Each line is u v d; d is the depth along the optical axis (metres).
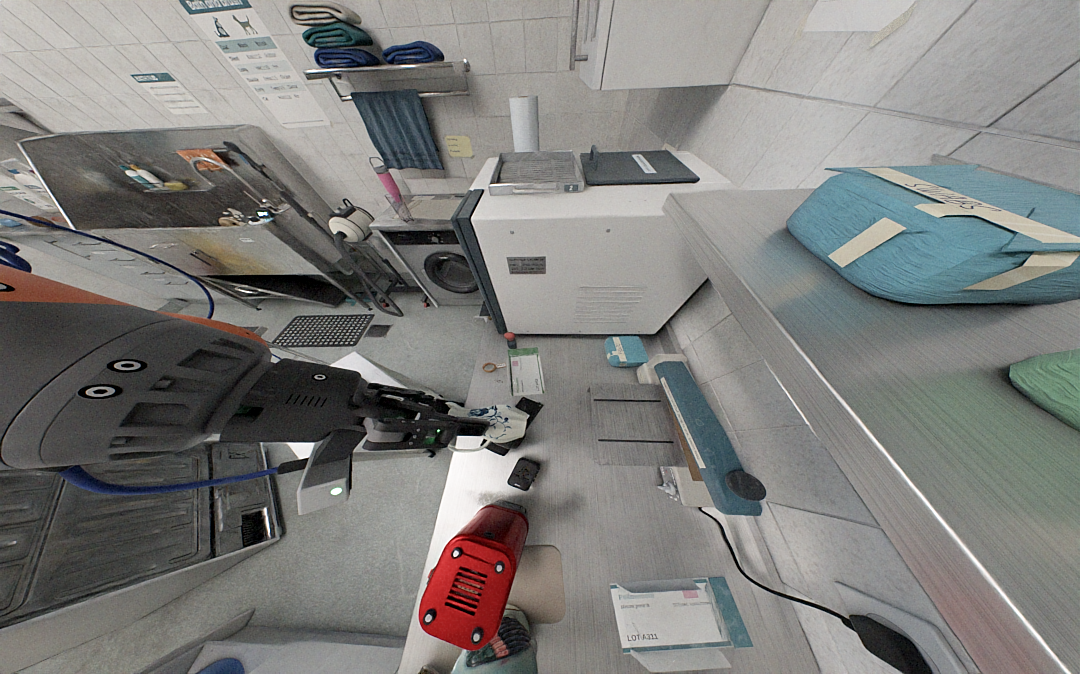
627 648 0.352
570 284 0.505
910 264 0.122
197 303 2.264
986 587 0.068
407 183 1.529
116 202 1.474
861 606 0.260
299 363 0.152
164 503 0.885
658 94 0.800
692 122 0.603
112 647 0.922
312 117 1.229
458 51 1.012
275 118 1.238
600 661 0.346
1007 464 0.085
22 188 1.470
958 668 0.199
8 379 0.078
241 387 0.125
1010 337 0.120
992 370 0.108
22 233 1.430
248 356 0.129
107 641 0.933
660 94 0.786
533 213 0.365
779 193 0.243
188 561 0.828
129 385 0.094
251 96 1.161
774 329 0.133
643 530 0.438
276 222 1.361
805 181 0.332
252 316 2.133
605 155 0.522
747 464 0.421
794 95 0.352
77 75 1.109
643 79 0.476
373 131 1.216
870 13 0.266
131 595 0.729
